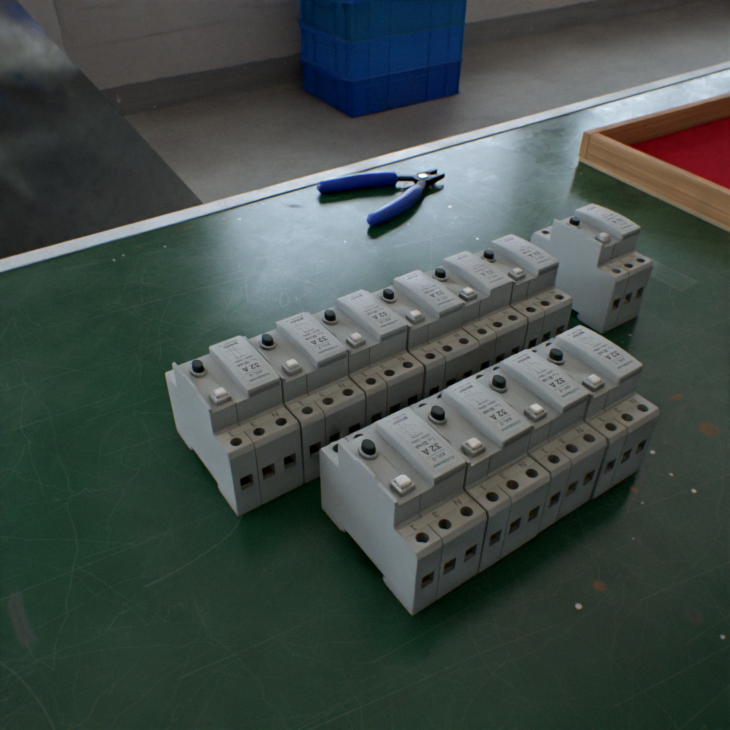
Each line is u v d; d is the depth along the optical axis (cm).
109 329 51.1
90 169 127.7
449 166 74.1
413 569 31.6
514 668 31.8
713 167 73.3
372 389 39.4
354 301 42.2
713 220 64.7
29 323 51.6
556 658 32.2
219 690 30.8
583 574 35.7
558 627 33.4
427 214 65.7
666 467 41.4
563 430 36.8
